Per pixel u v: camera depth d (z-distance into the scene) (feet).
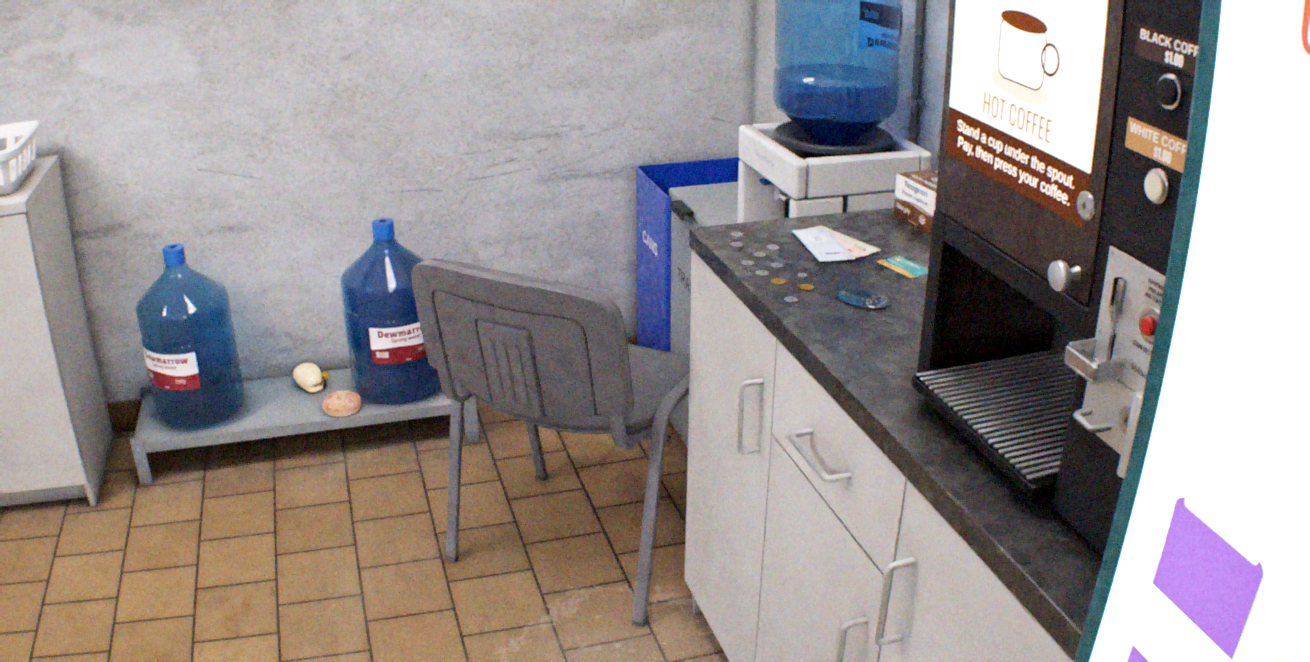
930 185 6.636
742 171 8.060
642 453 10.001
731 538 6.698
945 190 4.400
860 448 4.818
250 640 7.546
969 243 4.274
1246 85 1.994
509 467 9.790
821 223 6.820
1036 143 3.739
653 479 7.537
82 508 8.995
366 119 9.823
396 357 9.707
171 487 9.374
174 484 9.421
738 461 6.416
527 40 9.959
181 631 7.583
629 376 6.995
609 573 8.387
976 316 4.748
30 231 7.964
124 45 8.892
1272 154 1.953
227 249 9.908
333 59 9.518
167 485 9.401
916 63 7.603
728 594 6.877
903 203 6.846
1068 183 3.590
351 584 8.210
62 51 8.731
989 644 3.872
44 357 8.340
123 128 9.175
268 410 9.836
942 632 4.223
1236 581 2.162
